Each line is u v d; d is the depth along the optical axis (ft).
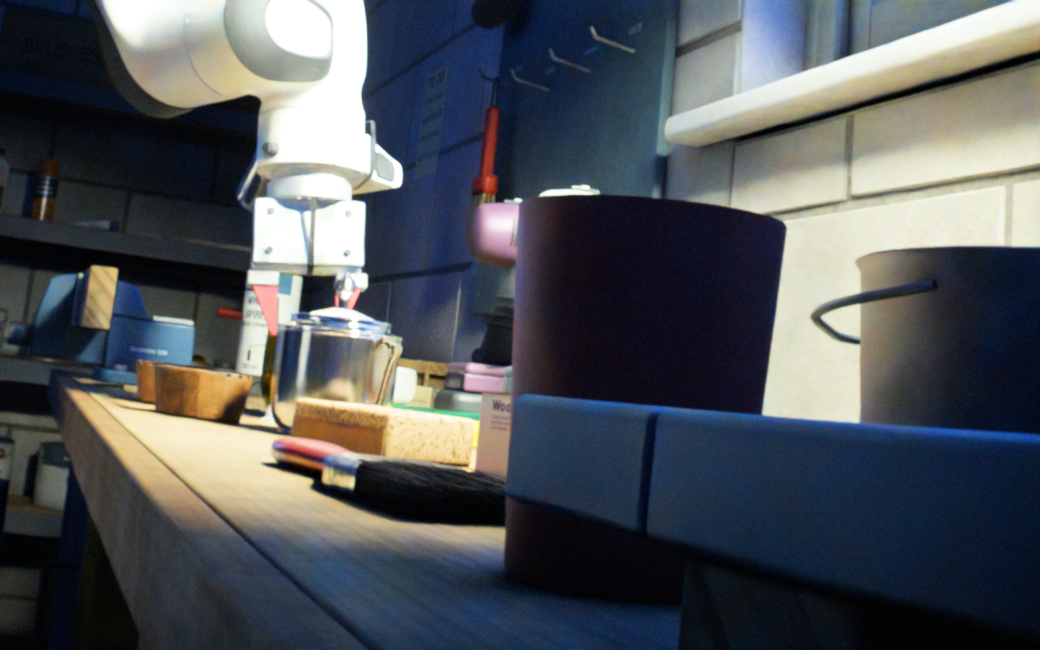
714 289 1.089
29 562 10.868
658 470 0.598
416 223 8.416
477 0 7.040
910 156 3.767
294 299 5.976
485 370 3.951
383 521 1.453
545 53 6.592
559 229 1.119
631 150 5.440
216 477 1.739
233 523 1.284
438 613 0.904
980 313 1.320
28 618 10.778
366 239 9.570
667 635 0.901
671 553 1.049
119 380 5.204
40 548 10.925
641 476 0.613
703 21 5.160
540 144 6.433
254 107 11.261
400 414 2.479
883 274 1.435
